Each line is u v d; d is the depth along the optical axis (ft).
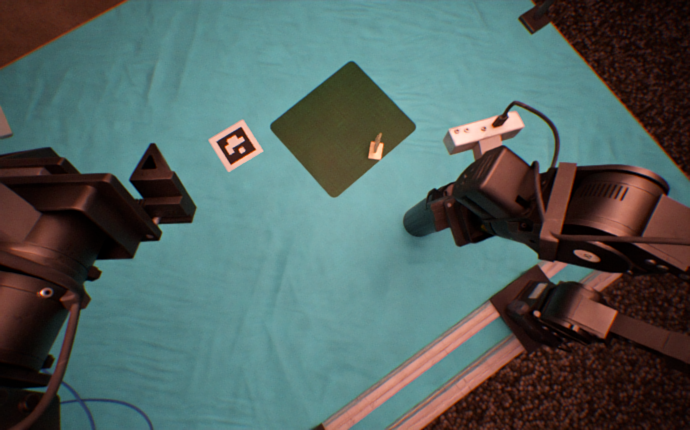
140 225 0.744
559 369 4.565
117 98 2.546
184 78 2.579
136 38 2.635
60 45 2.619
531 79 2.604
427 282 2.327
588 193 0.840
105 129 2.501
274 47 2.632
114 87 2.561
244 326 2.266
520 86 2.593
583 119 2.550
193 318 2.272
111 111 2.527
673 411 4.485
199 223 2.385
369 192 2.436
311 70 2.601
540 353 4.598
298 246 2.363
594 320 1.556
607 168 0.838
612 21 5.513
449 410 4.462
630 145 2.517
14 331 0.513
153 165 0.811
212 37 2.643
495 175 0.961
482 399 4.490
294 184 2.441
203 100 2.549
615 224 0.766
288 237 2.373
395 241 2.375
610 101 2.578
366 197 2.429
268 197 2.422
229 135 2.501
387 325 2.275
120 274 2.318
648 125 5.198
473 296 2.314
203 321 2.269
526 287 2.185
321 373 2.218
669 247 0.733
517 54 2.641
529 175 0.985
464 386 2.135
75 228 0.641
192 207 0.836
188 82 2.574
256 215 2.399
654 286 4.770
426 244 2.373
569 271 2.349
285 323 2.271
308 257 2.350
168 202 0.769
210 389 2.195
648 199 0.771
